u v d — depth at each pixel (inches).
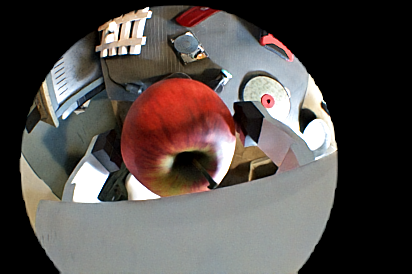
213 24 5.72
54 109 10.01
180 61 10.93
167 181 2.42
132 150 2.11
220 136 2.09
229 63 9.13
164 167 2.27
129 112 2.28
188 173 2.51
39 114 12.72
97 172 2.52
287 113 9.44
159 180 2.39
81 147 53.34
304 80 5.04
